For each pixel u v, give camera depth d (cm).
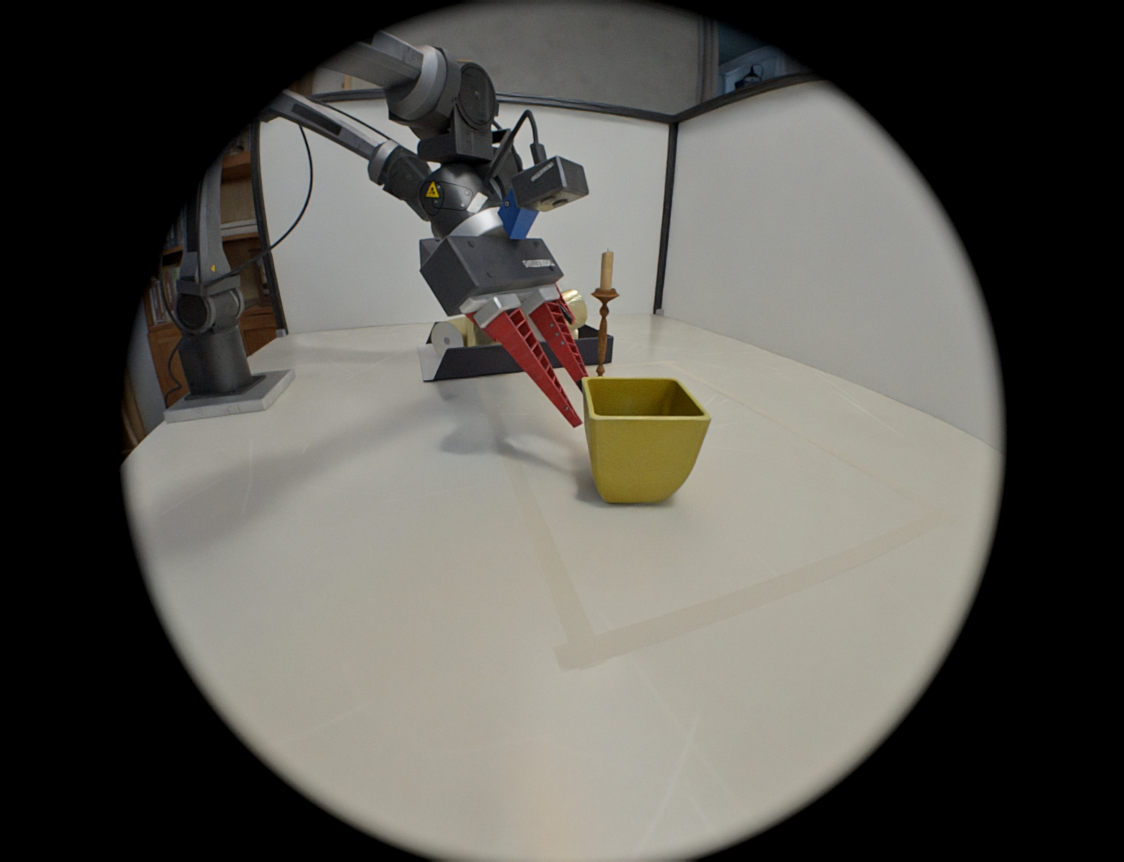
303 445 40.3
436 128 27.9
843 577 24.6
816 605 22.6
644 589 24.1
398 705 17.1
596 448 27.6
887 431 46.1
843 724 15.8
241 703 15.9
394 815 12.7
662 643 20.7
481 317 29.1
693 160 94.8
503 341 30.0
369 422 45.8
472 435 43.1
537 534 28.6
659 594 23.8
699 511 31.4
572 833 12.7
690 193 98.5
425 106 24.5
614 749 15.7
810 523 29.9
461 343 66.2
